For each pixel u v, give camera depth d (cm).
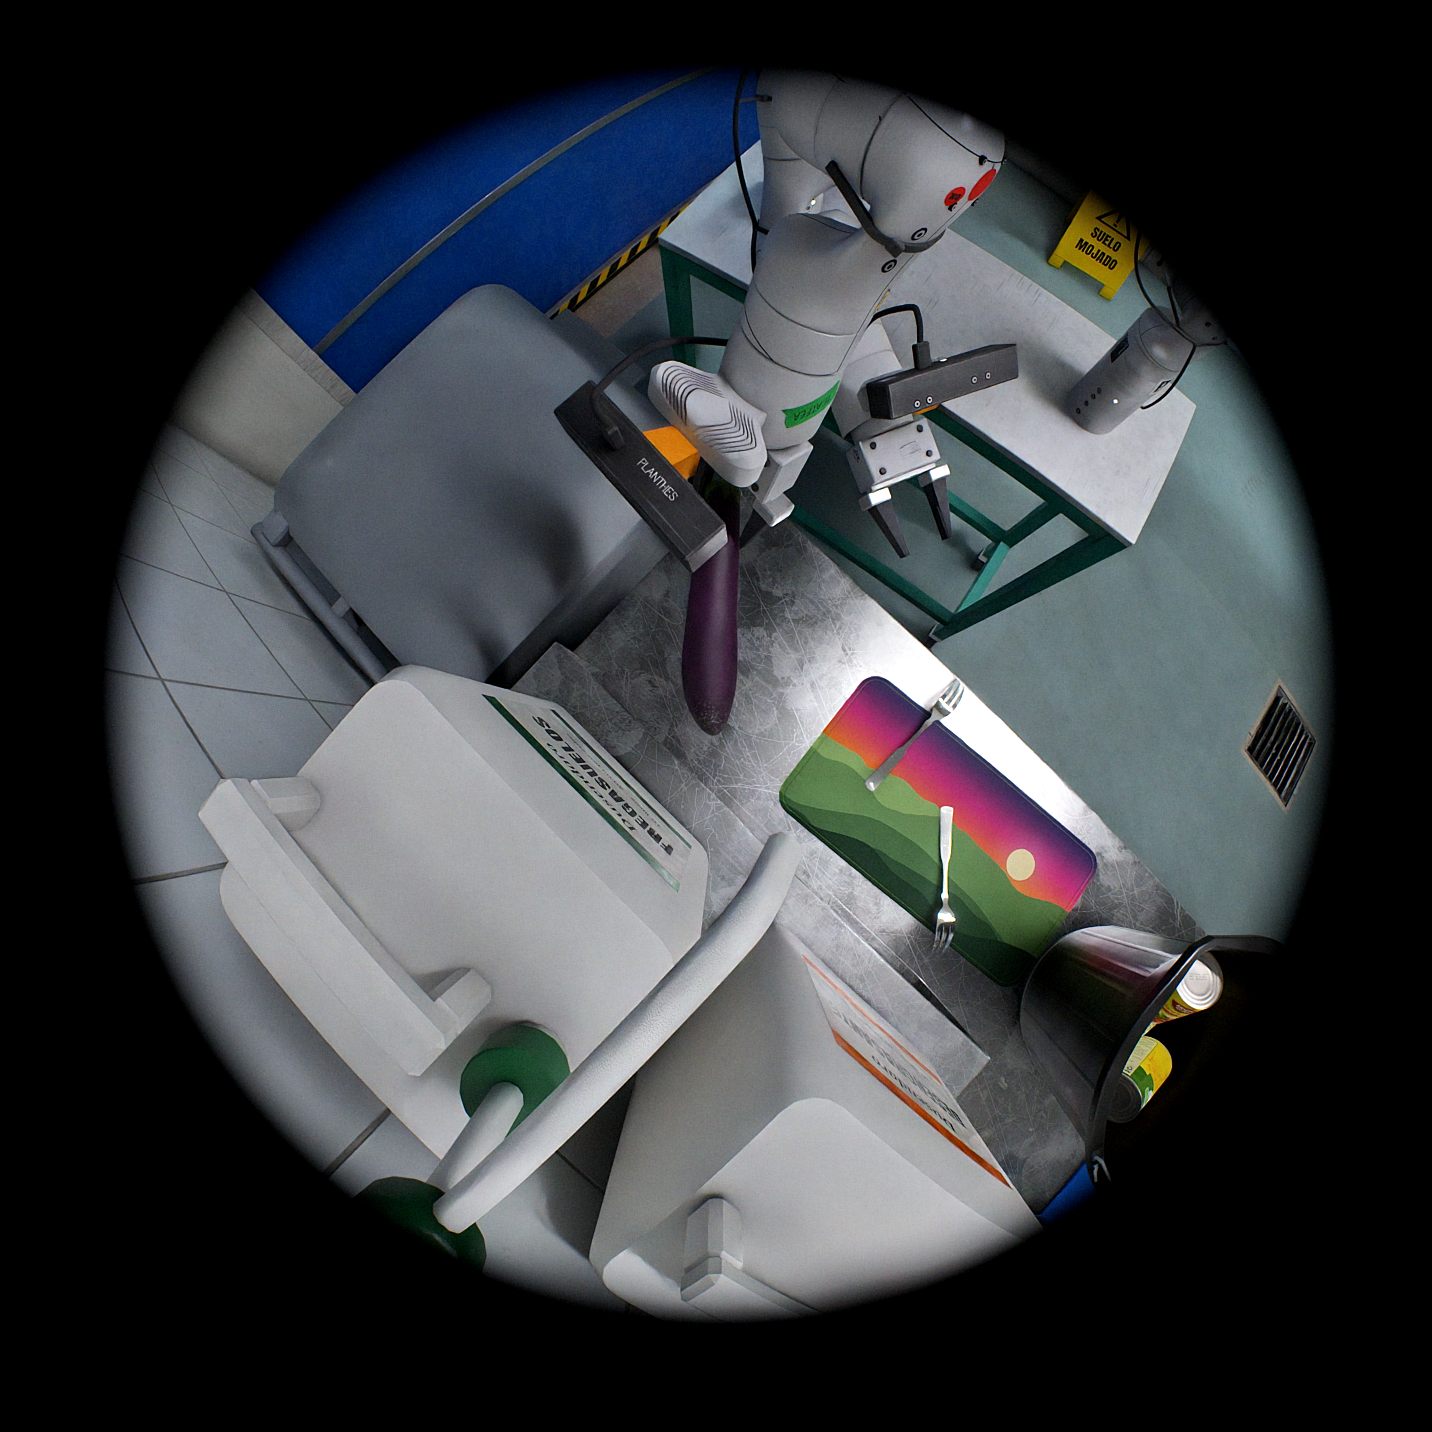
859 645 75.2
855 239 21.7
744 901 13.9
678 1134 29.3
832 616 75.6
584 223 148.0
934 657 75.0
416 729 26.6
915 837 72.3
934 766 73.3
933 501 51.2
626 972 25.4
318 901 20.5
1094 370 70.8
